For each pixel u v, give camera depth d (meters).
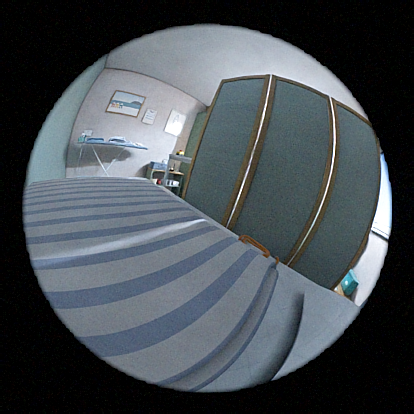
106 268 0.123
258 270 0.240
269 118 0.452
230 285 0.183
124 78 0.630
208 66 0.723
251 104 0.495
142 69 0.640
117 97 0.822
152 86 1.087
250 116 0.519
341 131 0.219
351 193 0.262
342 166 0.286
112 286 0.103
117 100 0.861
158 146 1.899
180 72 0.890
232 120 0.600
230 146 0.635
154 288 0.136
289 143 0.445
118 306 0.081
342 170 0.291
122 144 1.123
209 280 0.185
